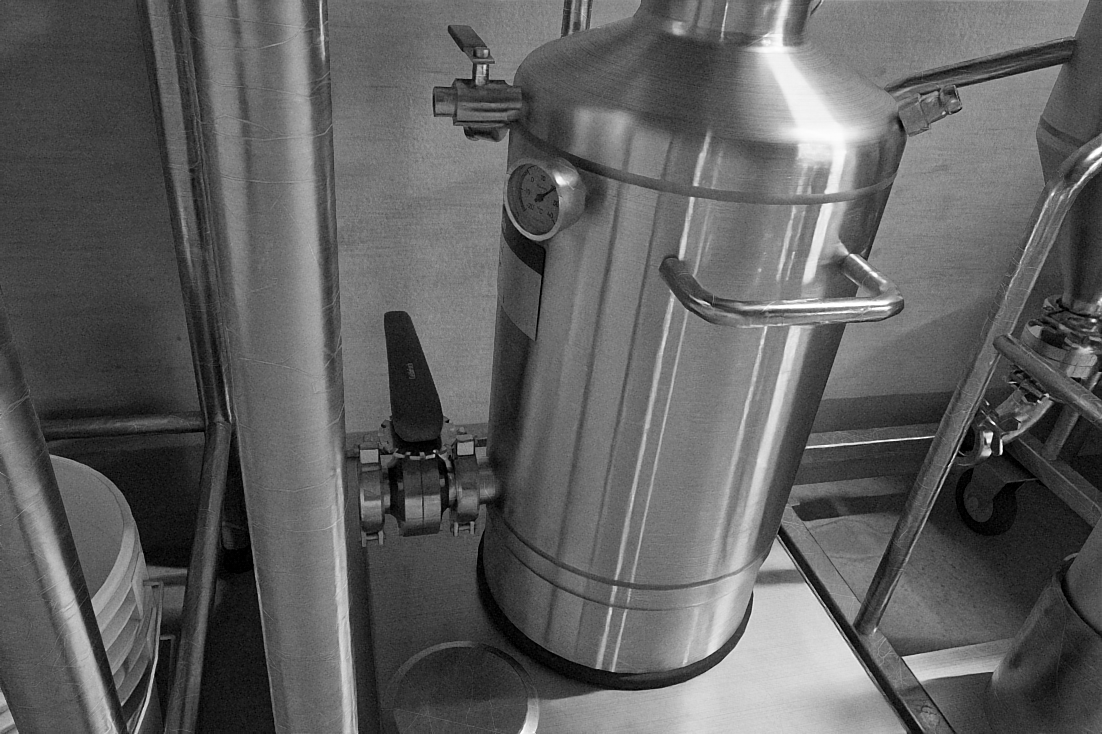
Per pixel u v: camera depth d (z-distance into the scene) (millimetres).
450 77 813
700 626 641
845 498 1258
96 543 718
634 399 513
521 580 651
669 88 445
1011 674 727
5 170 758
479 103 486
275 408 180
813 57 482
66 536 305
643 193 447
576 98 455
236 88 144
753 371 503
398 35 780
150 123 767
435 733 600
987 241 1102
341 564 216
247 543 1005
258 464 190
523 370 559
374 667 681
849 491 1273
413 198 870
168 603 971
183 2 142
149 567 1014
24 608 298
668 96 441
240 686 889
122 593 599
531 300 528
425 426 596
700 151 428
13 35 703
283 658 225
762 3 456
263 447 186
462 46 500
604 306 490
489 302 962
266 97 145
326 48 153
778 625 728
